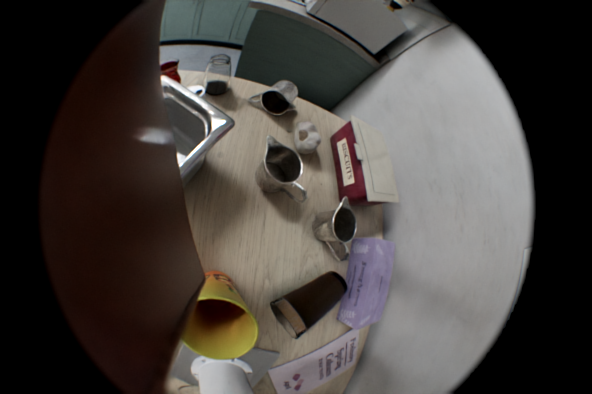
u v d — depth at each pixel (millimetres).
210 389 92
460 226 198
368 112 523
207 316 165
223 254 231
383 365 238
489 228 114
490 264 90
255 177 269
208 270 216
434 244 262
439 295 204
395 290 334
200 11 456
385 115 441
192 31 709
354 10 190
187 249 55
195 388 127
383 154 312
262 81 628
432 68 197
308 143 283
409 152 359
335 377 270
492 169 104
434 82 215
